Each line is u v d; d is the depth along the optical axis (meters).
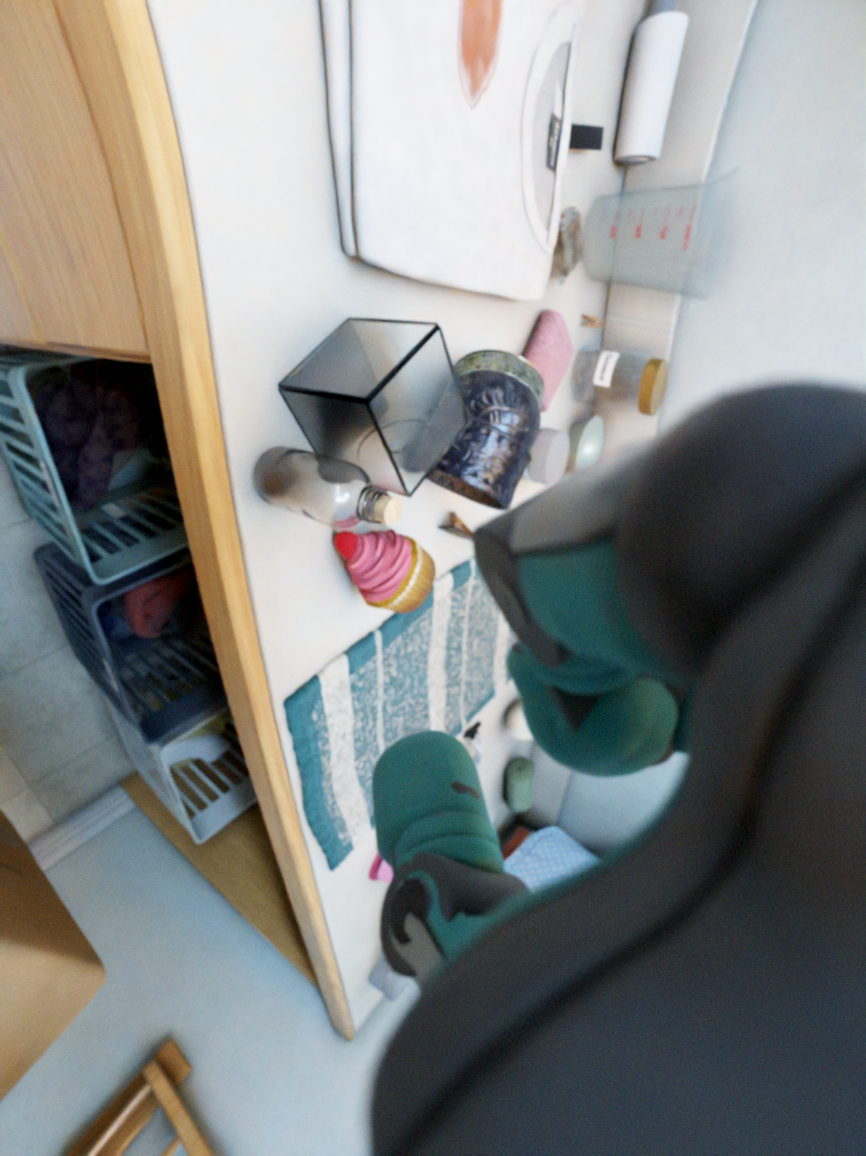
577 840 1.231
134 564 0.829
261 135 0.241
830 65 0.478
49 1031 0.385
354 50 0.245
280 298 0.287
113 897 1.085
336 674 0.454
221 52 0.217
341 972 0.722
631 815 1.088
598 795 1.122
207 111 0.219
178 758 1.178
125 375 0.787
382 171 0.274
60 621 1.068
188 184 0.225
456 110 0.302
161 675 1.123
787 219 0.534
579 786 1.146
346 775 0.528
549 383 0.543
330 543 0.400
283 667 0.404
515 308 0.495
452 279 0.360
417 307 0.383
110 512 1.090
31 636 1.029
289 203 0.267
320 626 0.424
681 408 0.696
